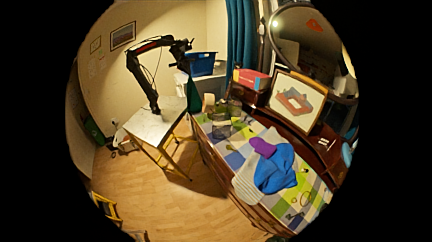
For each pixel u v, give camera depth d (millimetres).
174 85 1348
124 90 906
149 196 566
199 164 995
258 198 169
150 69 1011
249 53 602
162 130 428
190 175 874
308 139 249
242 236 222
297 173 194
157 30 736
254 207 205
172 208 519
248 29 478
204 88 938
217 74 1005
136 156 971
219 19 757
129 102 1036
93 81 434
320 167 151
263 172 220
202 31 1054
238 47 637
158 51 934
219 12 682
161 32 786
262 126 423
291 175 187
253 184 204
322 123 222
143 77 403
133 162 878
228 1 390
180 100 676
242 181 219
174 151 1129
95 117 641
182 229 314
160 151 376
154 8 458
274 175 208
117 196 332
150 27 650
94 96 535
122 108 993
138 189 588
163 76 1176
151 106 499
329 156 125
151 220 301
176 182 787
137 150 1058
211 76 932
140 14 408
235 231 302
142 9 359
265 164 248
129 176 684
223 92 1102
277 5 224
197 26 968
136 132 404
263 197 169
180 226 345
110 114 869
